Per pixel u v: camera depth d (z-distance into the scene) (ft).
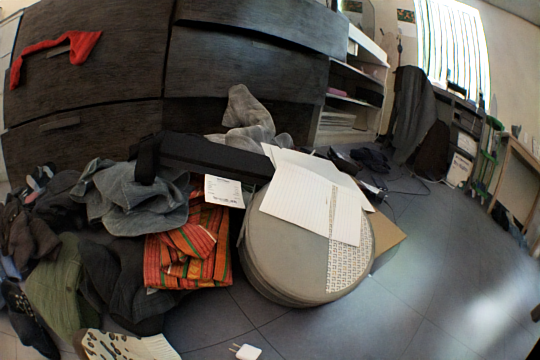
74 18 1.057
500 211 1.481
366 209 1.858
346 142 5.100
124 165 1.213
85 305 0.607
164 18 1.874
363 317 0.934
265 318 0.991
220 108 2.788
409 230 1.868
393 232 1.583
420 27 4.413
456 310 0.530
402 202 2.505
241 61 2.406
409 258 1.433
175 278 0.882
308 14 2.199
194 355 0.662
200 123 2.719
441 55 3.858
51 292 0.455
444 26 3.027
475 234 1.498
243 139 2.013
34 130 1.126
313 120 4.138
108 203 1.060
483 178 3.037
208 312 0.981
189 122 2.625
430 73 4.647
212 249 1.061
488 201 2.694
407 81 3.733
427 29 3.930
